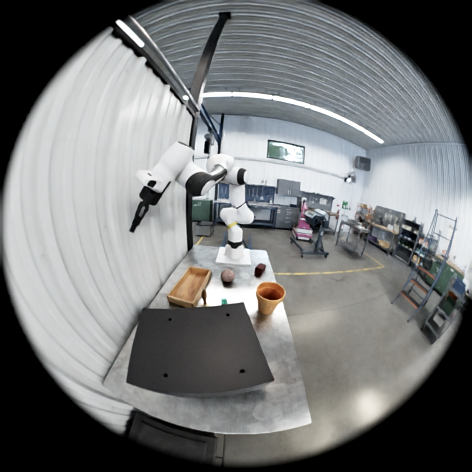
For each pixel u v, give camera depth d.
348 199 5.227
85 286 0.216
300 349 0.998
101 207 0.301
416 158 1.604
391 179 3.161
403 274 1.890
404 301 1.102
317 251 3.008
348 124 3.087
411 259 2.055
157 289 0.673
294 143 4.664
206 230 3.840
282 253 3.252
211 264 1.004
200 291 0.666
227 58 1.402
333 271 2.472
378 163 3.759
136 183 0.472
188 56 1.180
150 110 0.393
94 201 0.263
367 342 0.799
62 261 0.138
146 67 0.211
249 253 1.196
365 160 3.887
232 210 1.011
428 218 1.495
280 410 0.146
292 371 0.296
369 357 0.592
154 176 0.351
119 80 0.150
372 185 4.394
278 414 0.131
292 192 4.967
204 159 4.953
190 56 1.190
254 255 1.198
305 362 0.833
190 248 1.231
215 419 0.116
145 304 0.544
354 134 3.559
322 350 0.926
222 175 0.569
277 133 4.555
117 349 0.246
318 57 0.911
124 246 0.433
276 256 3.089
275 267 2.637
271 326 0.521
